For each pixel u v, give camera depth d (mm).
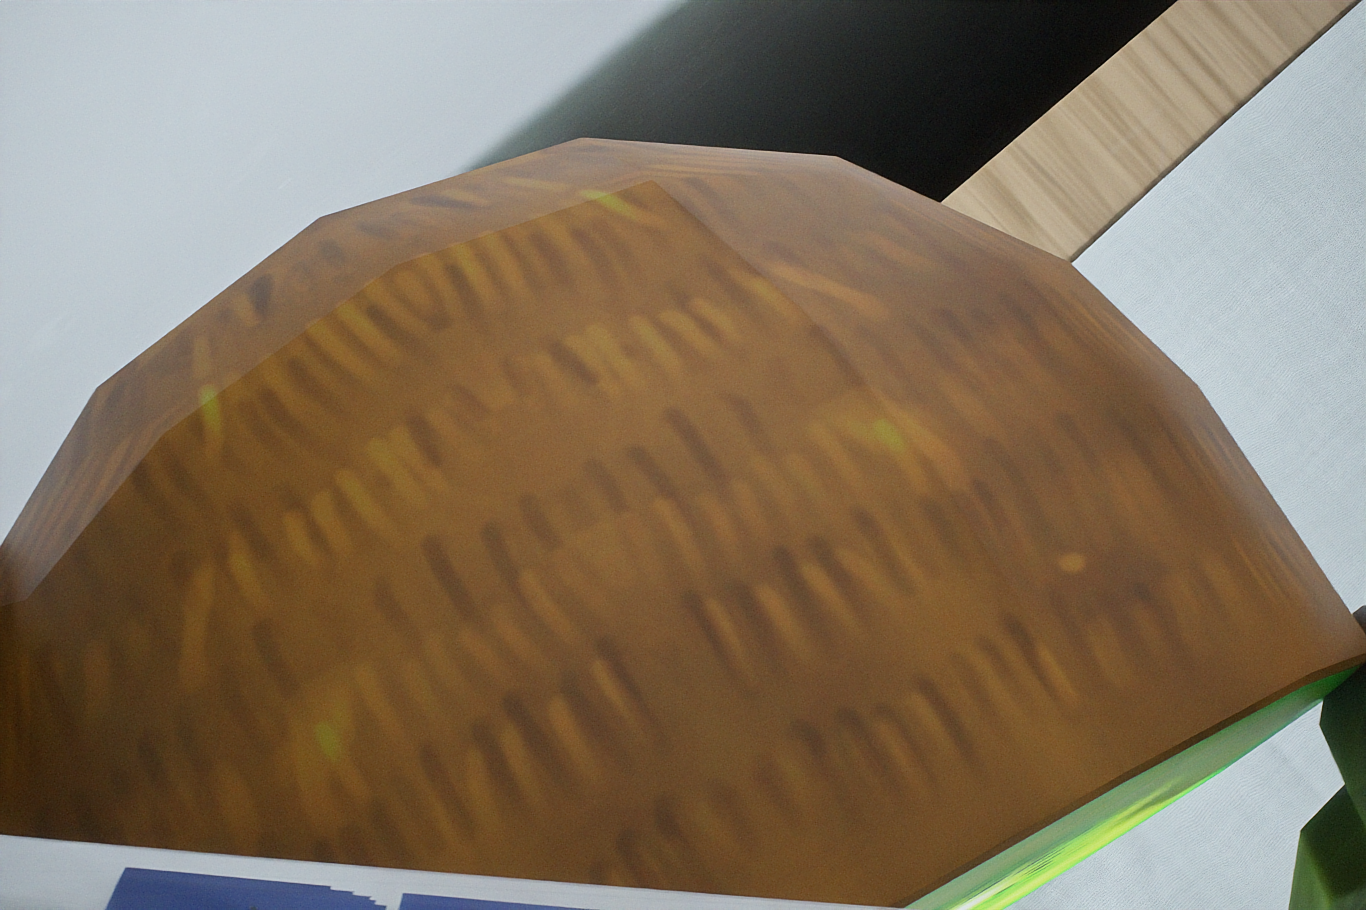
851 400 112
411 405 112
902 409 112
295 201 487
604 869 105
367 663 107
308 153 473
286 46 430
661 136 624
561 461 109
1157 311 493
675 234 117
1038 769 107
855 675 107
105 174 418
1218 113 503
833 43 668
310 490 111
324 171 486
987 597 109
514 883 81
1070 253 495
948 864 106
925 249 119
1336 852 132
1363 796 128
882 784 106
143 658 111
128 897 76
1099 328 123
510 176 125
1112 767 108
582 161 125
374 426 112
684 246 117
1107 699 109
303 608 109
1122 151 500
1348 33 508
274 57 430
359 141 486
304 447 113
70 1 365
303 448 113
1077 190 497
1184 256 496
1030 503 112
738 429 110
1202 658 113
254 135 449
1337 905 129
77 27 372
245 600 109
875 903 105
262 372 116
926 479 110
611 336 113
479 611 107
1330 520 487
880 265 117
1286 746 477
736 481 109
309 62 442
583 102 562
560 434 110
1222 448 124
